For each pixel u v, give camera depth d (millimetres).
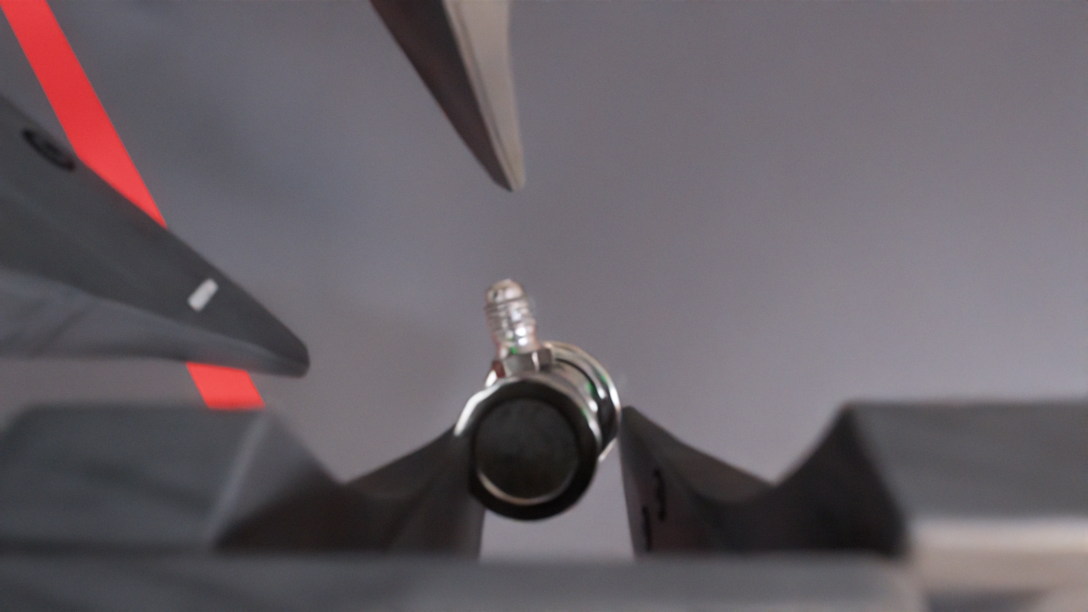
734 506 71
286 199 278
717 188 255
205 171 285
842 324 240
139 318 82
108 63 303
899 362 235
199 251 278
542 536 239
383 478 97
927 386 232
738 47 265
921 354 234
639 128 264
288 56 291
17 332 70
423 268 264
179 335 89
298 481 51
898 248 242
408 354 258
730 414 239
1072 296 232
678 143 261
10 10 316
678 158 260
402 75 282
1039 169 242
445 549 104
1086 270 233
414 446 251
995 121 247
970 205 242
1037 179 241
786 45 263
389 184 273
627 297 252
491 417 124
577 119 268
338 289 267
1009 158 244
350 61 287
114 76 301
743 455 235
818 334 240
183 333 90
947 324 235
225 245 277
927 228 243
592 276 255
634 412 145
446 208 268
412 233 268
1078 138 242
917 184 246
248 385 264
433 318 260
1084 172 239
